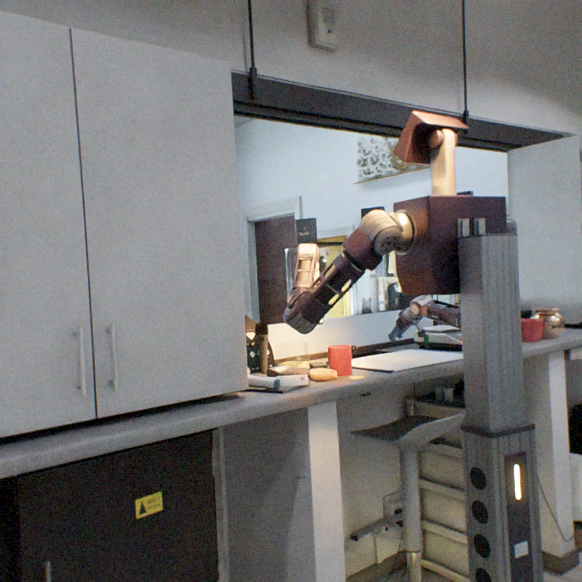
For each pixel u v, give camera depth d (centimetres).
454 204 169.8
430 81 299.2
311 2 249.4
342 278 174.4
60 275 148.3
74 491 143.9
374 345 273.9
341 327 265.1
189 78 170.4
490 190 463.3
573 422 352.1
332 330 261.8
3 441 145.8
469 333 166.3
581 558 288.9
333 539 193.2
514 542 163.2
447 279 168.7
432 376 217.6
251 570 217.0
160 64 165.1
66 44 150.1
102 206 154.8
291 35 246.2
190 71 170.7
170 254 166.2
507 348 164.7
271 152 672.0
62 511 142.3
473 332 165.0
